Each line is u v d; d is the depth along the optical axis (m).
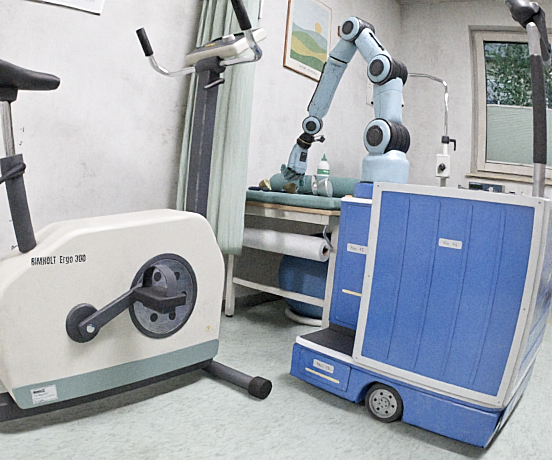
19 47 1.121
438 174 2.040
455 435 0.873
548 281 0.948
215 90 1.196
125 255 0.961
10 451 0.681
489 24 2.892
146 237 1.006
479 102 3.132
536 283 0.765
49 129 1.287
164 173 1.722
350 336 1.316
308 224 2.587
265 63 2.109
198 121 1.190
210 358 1.238
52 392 0.805
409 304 0.999
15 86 0.713
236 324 1.907
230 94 1.545
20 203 0.774
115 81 1.466
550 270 0.953
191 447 0.894
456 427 0.874
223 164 1.568
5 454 0.662
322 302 1.668
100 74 1.408
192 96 1.663
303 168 1.719
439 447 0.910
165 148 1.707
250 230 1.817
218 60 1.165
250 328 1.868
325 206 1.530
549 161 2.774
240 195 1.574
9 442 0.714
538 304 0.825
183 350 1.143
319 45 2.438
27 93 1.190
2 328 0.706
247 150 1.568
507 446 0.857
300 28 2.273
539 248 0.759
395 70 1.280
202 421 1.030
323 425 1.056
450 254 0.921
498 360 0.813
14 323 0.730
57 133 1.315
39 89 0.778
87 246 0.873
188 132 1.679
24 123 1.205
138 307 1.003
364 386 1.102
